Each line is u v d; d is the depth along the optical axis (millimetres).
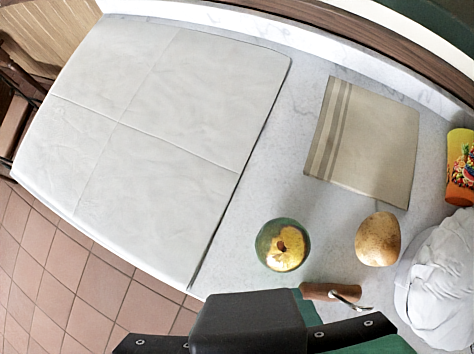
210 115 458
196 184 432
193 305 1254
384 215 349
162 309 1262
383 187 399
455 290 218
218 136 447
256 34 489
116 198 440
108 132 473
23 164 483
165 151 451
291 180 424
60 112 502
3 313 1318
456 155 349
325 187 416
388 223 338
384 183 401
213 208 421
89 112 490
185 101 470
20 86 1780
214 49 489
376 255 334
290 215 412
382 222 342
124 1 506
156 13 526
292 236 332
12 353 1231
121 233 423
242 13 445
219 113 457
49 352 1229
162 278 401
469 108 357
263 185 427
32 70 1546
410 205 391
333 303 371
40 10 691
